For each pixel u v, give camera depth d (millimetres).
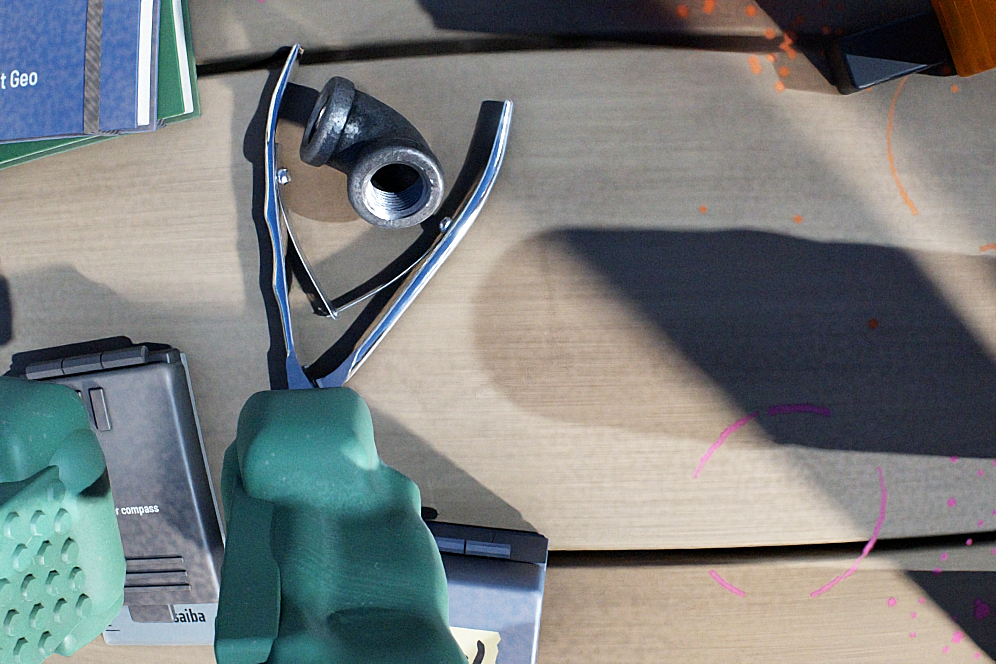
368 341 252
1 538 80
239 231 259
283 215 251
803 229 243
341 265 258
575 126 245
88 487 94
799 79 237
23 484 86
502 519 264
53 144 247
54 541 90
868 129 237
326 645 66
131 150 259
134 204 261
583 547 264
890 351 245
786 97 238
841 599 258
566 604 267
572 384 256
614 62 242
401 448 264
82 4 226
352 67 249
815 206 242
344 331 260
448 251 248
